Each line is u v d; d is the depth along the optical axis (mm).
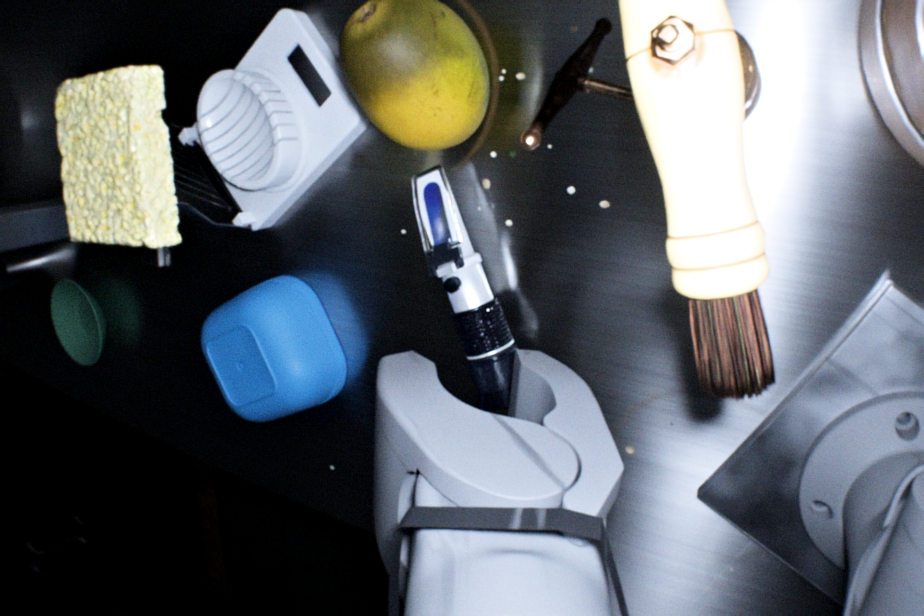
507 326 341
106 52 458
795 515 301
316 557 1908
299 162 376
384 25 257
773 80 269
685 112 130
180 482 2144
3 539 1536
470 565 166
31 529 1602
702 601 347
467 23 325
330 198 395
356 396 427
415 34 259
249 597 2142
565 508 172
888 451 254
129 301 517
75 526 1739
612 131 306
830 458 274
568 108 313
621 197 312
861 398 275
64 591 1727
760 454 303
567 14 302
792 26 259
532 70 316
